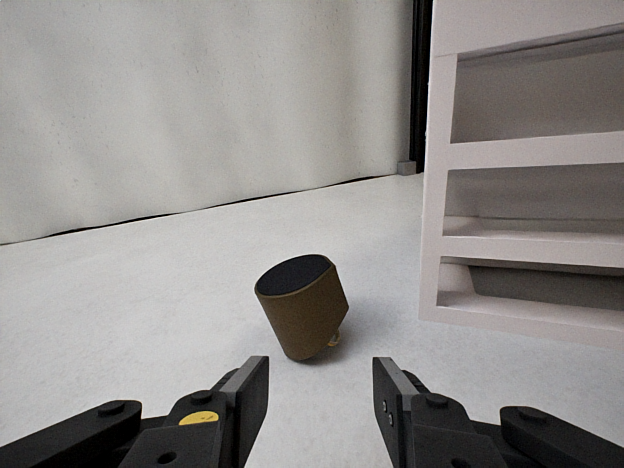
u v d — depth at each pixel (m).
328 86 0.661
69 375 0.228
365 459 0.148
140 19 0.519
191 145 0.623
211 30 0.568
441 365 0.196
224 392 0.073
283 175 0.713
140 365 0.229
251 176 0.699
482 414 0.162
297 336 0.193
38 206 0.596
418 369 0.195
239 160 0.678
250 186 0.708
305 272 0.200
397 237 0.398
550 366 0.185
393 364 0.095
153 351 0.242
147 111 0.575
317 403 0.180
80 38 0.519
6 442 0.180
